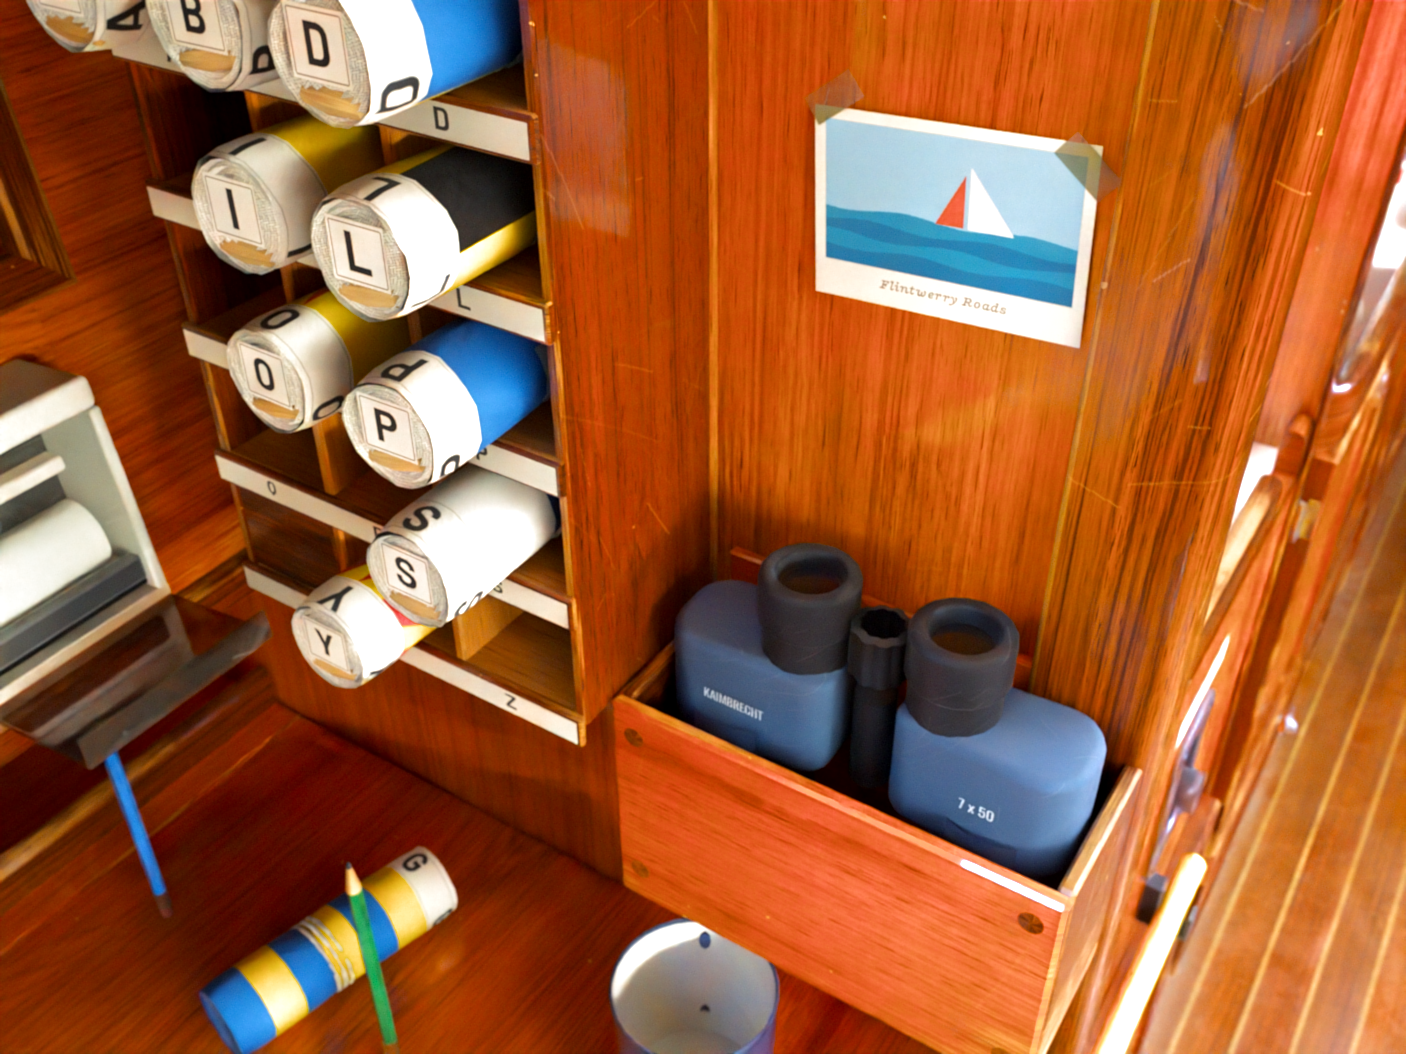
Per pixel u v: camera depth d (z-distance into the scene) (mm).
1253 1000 1729
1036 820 517
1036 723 531
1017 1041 552
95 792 849
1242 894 1863
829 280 525
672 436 564
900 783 551
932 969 558
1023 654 565
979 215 477
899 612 546
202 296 586
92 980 774
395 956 786
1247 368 446
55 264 648
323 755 915
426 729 869
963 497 546
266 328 491
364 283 437
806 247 526
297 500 607
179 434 743
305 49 398
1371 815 1976
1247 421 461
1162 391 465
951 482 545
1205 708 1043
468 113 436
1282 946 1795
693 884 623
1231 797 1435
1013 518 537
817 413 565
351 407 475
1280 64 393
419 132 452
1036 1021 539
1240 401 454
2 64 621
